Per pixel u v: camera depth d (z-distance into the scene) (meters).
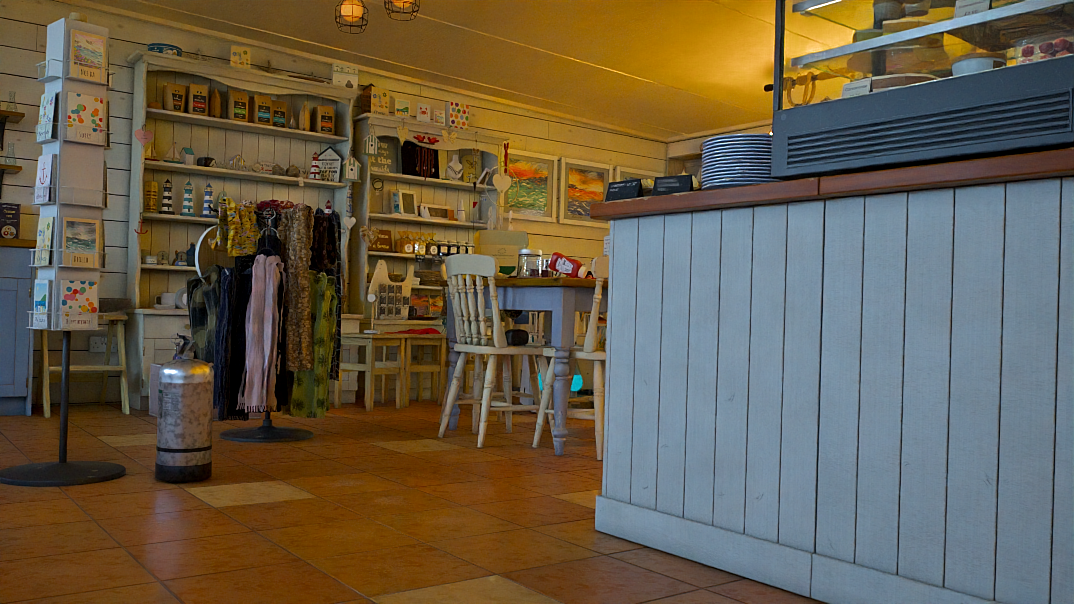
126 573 2.031
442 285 4.638
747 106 6.738
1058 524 1.605
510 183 6.674
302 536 2.409
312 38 5.659
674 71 5.949
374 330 5.490
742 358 2.185
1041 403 1.635
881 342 1.893
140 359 5.042
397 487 3.107
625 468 2.499
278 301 4.022
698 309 2.303
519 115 7.056
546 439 4.396
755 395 2.151
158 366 4.776
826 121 1.989
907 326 1.847
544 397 4.091
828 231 2.004
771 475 2.107
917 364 1.828
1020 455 1.662
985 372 1.718
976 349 1.733
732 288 2.216
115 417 4.711
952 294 1.778
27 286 4.639
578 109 7.085
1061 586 1.598
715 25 5.029
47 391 4.671
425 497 2.957
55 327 3.030
